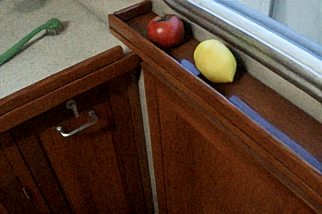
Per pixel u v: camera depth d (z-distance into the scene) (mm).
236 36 558
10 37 987
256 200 727
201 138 815
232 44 579
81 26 995
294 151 421
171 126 925
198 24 633
